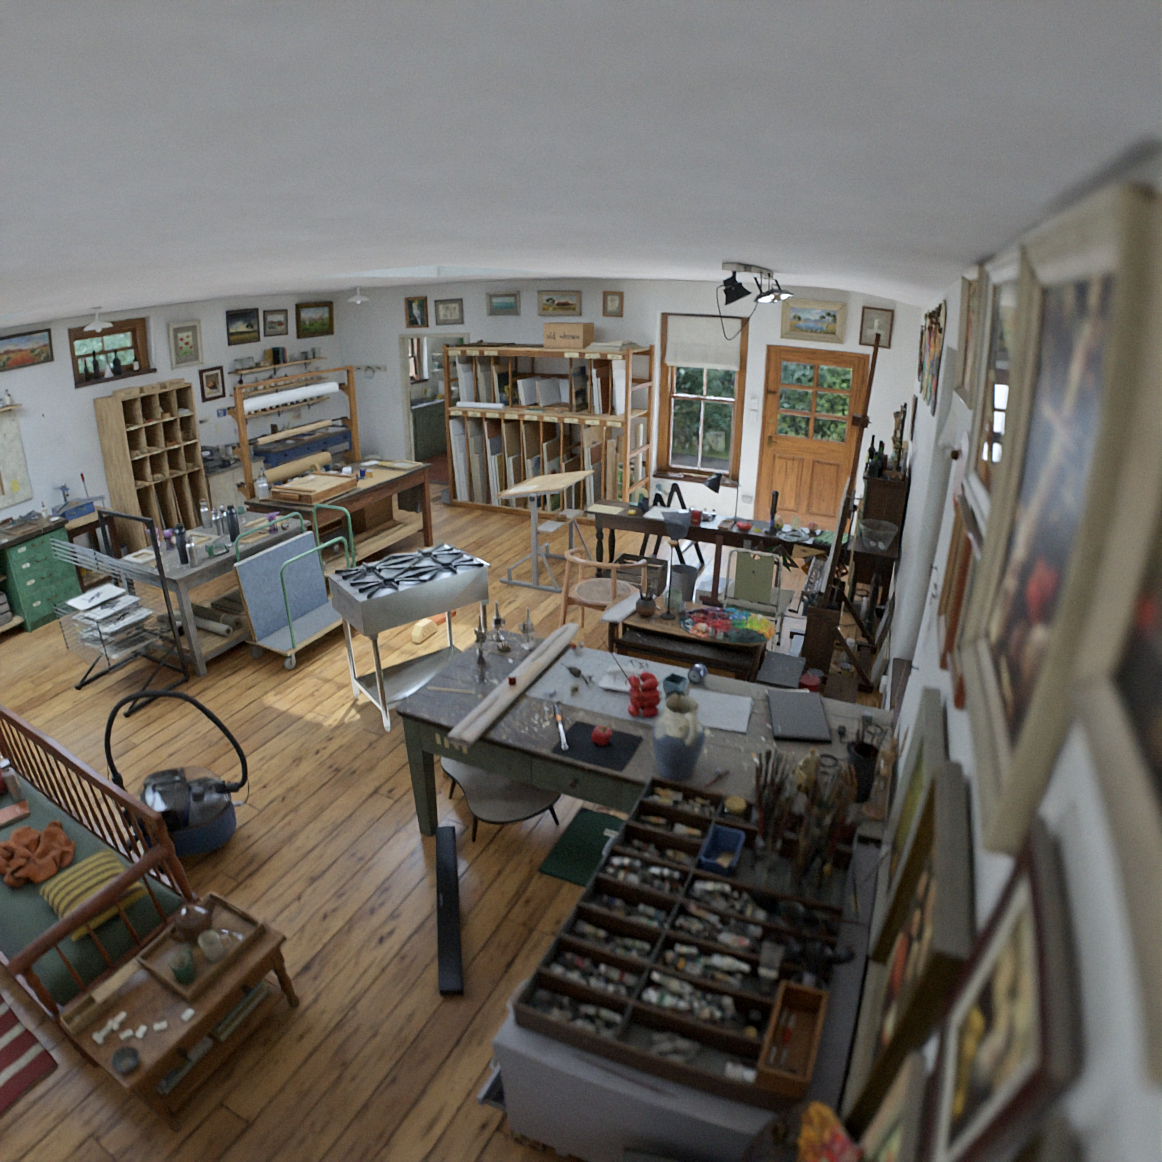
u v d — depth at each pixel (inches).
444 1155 74.39
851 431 280.68
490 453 319.22
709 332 292.11
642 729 116.83
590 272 230.58
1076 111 20.28
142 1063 66.62
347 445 394.68
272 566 196.47
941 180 39.23
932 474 143.64
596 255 143.87
